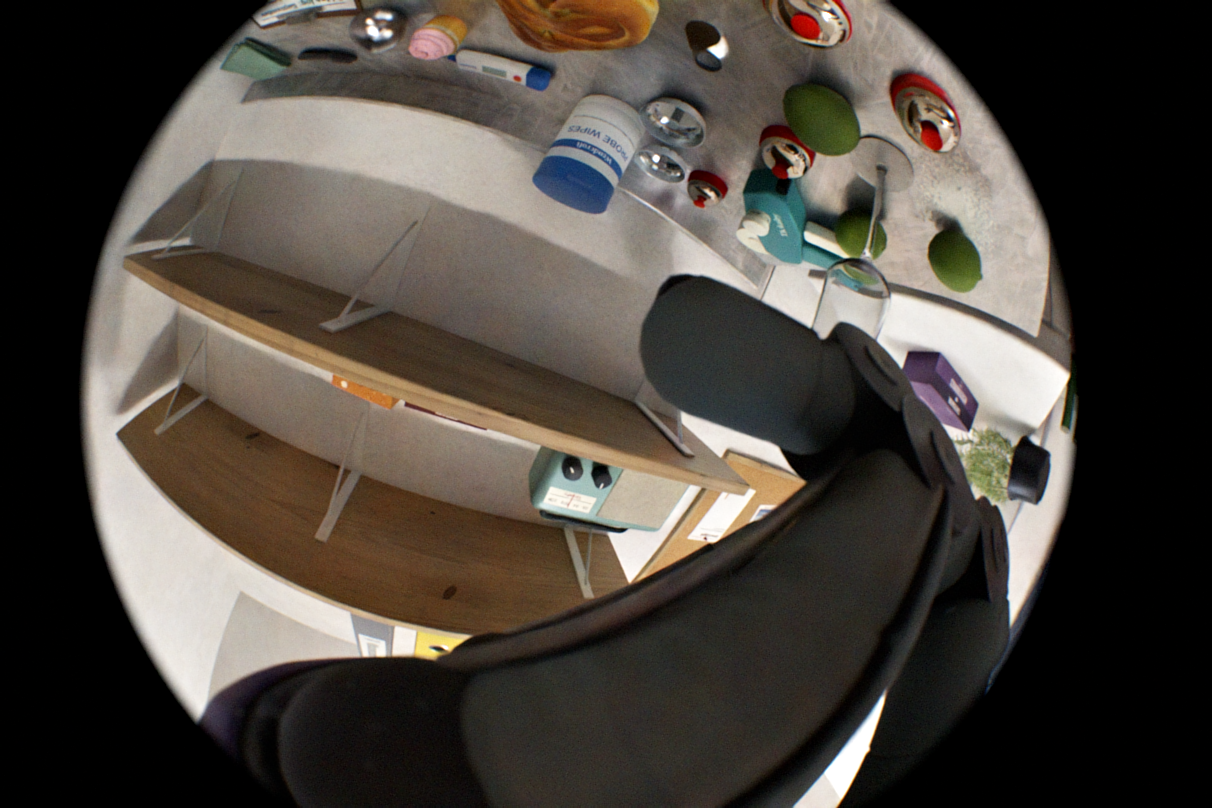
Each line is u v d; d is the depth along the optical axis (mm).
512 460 587
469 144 359
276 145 228
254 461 351
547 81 242
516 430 295
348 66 188
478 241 428
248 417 401
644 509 476
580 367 549
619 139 281
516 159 388
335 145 285
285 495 354
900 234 181
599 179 298
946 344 267
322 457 484
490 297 467
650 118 258
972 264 84
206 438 283
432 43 145
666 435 470
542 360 528
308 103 214
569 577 547
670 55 154
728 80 156
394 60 203
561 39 141
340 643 706
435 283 436
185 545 265
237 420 381
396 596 341
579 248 469
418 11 106
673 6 89
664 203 445
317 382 433
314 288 350
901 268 226
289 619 627
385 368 249
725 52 122
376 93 252
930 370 325
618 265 494
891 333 423
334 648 668
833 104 92
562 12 103
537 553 574
